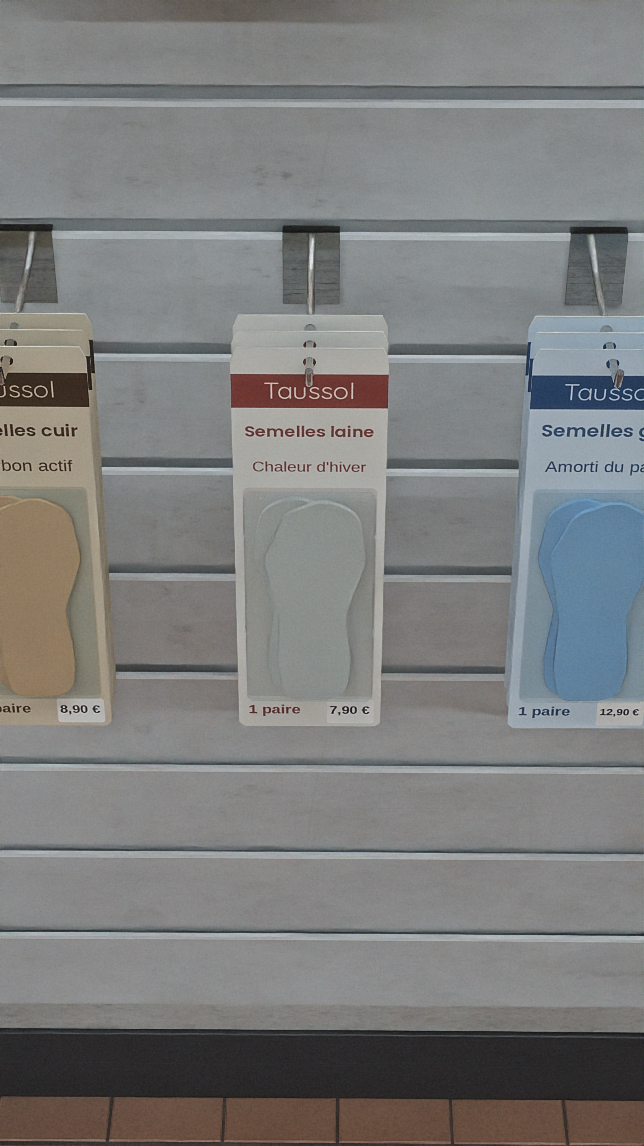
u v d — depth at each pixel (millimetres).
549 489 1552
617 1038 2100
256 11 1474
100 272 1592
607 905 1970
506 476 1695
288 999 2047
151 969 2024
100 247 1580
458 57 1492
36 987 2040
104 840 1928
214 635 1791
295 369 1494
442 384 1646
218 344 1645
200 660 1806
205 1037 2104
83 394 1508
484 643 1793
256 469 1544
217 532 1729
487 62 1494
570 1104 2150
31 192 1555
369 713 1677
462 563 1745
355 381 1500
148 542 1736
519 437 1674
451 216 1563
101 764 1880
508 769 1875
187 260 1586
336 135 1527
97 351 1649
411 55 1491
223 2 1470
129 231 1576
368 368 1493
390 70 1498
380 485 1551
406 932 2014
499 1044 2106
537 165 1539
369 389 1503
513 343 1625
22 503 1553
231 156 1537
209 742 1859
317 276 1589
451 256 1582
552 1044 2105
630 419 1516
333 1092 2149
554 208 1559
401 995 2042
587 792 1890
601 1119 2136
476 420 1665
